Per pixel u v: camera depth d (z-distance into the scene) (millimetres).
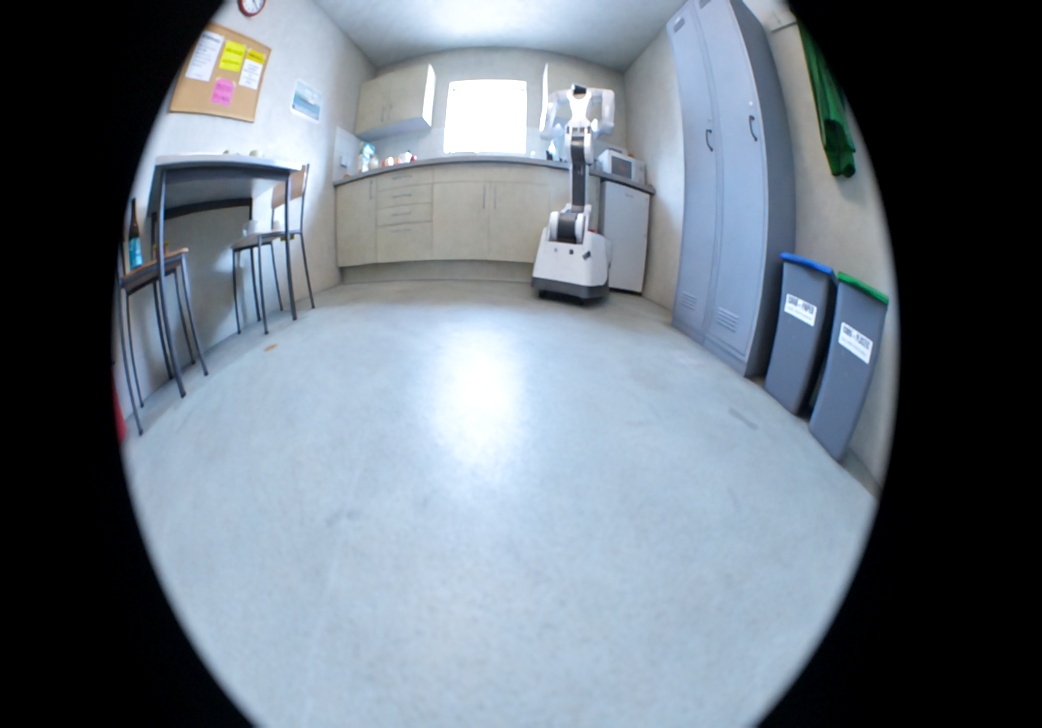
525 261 1918
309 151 1143
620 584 175
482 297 1369
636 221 1740
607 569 194
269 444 264
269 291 1038
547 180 1702
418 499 272
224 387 332
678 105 1037
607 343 821
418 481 298
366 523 222
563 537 238
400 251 1872
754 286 518
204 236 370
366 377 525
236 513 126
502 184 1717
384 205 1734
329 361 575
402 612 145
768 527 137
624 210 1716
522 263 1985
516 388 536
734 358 651
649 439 381
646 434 394
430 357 649
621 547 215
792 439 253
